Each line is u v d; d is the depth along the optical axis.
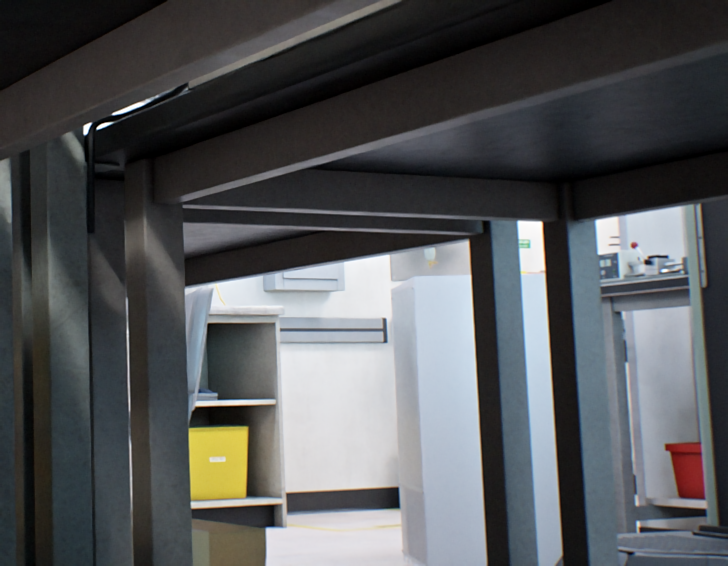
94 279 1.833
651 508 4.306
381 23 1.220
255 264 2.693
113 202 1.858
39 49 1.186
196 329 3.841
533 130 1.601
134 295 1.719
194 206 1.758
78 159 1.718
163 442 1.678
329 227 2.007
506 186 1.952
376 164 1.805
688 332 4.654
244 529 2.050
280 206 1.799
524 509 2.069
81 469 1.670
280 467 6.314
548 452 4.325
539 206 1.971
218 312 6.224
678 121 1.569
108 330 1.833
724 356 2.690
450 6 1.141
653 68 1.063
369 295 7.365
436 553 4.294
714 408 2.715
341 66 1.275
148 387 1.680
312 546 5.451
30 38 1.150
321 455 7.128
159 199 1.699
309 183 1.821
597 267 1.985
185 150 1.648
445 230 2.088
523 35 1.164
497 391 2.082
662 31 1.037
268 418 6.413
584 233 1.983
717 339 2.709
